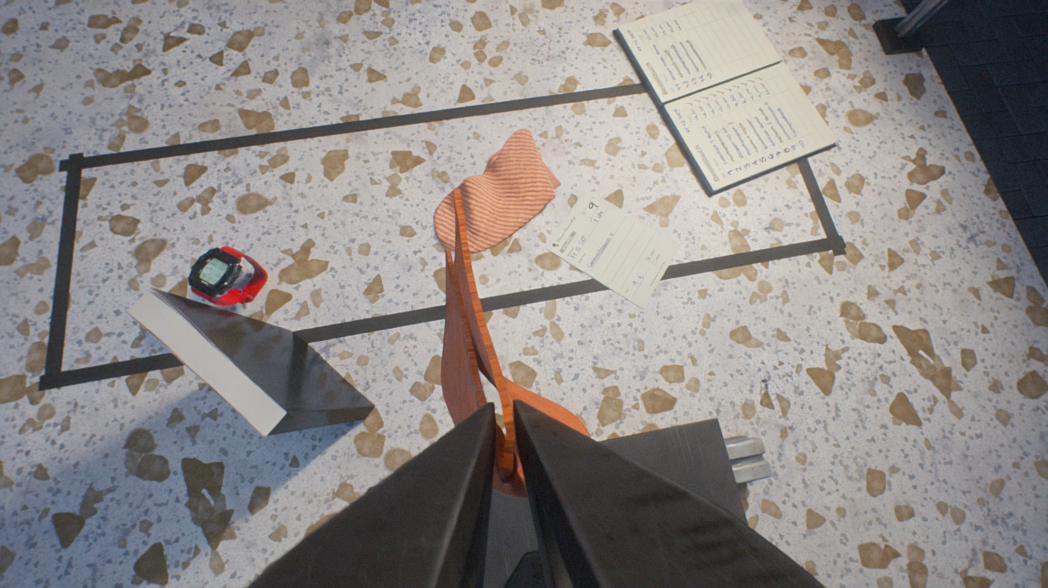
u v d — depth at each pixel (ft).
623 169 1.925
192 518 1.494
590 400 1.653
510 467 0.287
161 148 1.861
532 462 0.255
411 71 2.018
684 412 1.655
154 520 1.488
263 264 1.743
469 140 1.933
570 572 0.174
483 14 2.123
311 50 2.026
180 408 1.587
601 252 1.811
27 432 1.545
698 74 2.029
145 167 1.835
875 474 1.623
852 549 1.551
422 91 1.991
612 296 1.766
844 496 1.598
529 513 1.403
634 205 1.880
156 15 2.044
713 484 1.449
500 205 1.833
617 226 1.845
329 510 1.517
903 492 1.610
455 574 0.169
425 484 0.201
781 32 2.168
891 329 1.777
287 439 1.573
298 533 1.495
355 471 1.554
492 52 2.065
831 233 1.881
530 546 1.378
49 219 1.758
